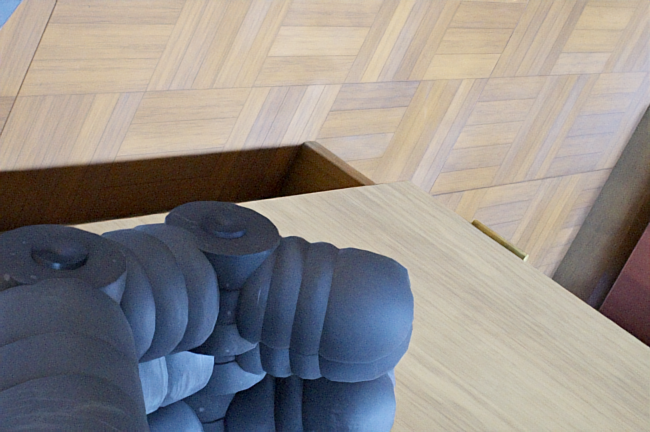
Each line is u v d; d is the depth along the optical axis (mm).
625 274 1986
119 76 1150
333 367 175
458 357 1109
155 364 170
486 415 1052
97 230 1040
